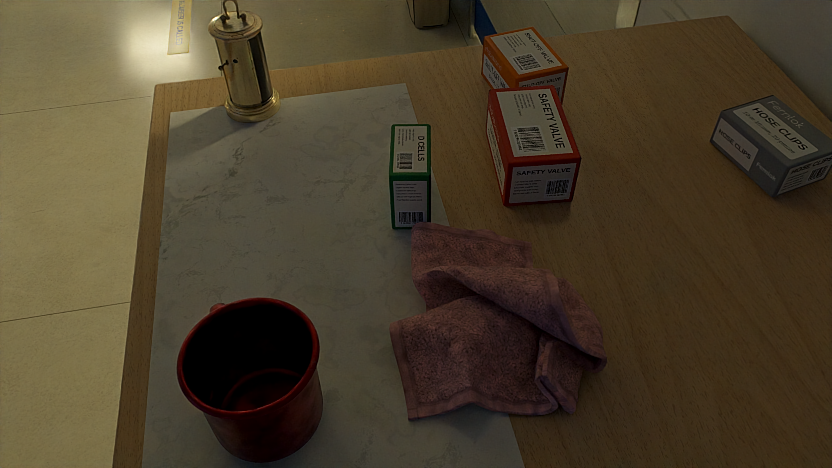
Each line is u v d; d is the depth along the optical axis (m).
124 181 1.846
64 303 1.571
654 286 0.570
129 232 1.718
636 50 0.807
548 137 0.617
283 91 0.763
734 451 0.473
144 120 2.024
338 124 0.719
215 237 0.613
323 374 0.517
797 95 0.743
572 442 0.479
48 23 2.403
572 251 0.598
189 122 0.725
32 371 1.451
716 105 0.734
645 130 0.707
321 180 0.661
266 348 0.502
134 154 1.920
